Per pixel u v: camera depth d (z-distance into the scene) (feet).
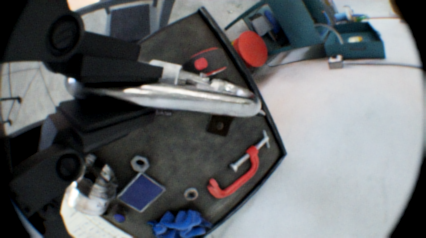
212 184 0.885
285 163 1.358
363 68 1.270
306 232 0.607
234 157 1.016
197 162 0.893
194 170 0.890
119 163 0.681
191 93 0.176
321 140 1.226
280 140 1.168
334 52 1.928
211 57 0.628
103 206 0.417
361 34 1.734
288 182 1.144
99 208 0.395
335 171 0.844
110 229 0.614
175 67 0.263
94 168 0.551
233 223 1.103
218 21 4.135
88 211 0.343
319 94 1.796
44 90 1.921
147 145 0.749
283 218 0.861
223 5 4.136
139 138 0.727
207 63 0.629
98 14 2.451
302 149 1.338
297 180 1.090
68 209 0.450
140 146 0.732
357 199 0.466
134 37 2.309
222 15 4.169
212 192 0.916
